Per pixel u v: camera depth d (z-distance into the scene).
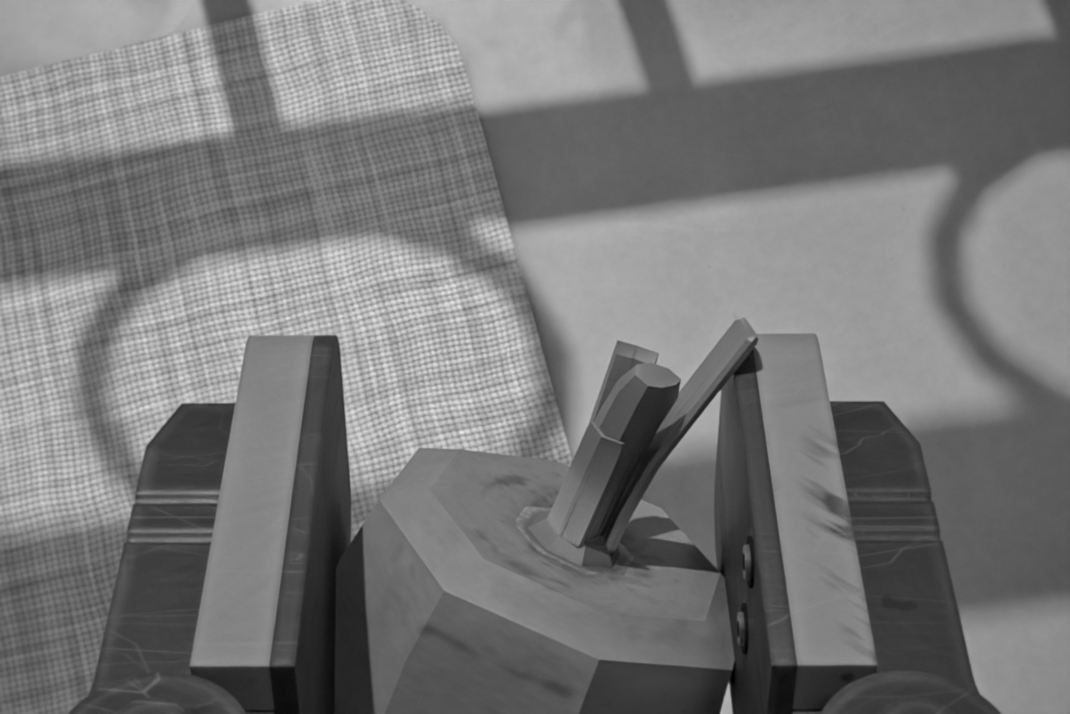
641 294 0.522
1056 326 0.514
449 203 0.529
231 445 0.147
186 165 0.536
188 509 0.147
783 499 0.142
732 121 0.536
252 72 0.544
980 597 0.493
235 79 0.543
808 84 0.539
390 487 0.158
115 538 0.504
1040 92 0.535
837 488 0.142
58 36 0.553
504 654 0.146
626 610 0.150
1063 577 0.494
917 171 0.529
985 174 0.528
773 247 0.524
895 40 0.542
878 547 0.144
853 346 0.515
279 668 0.130
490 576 0.148
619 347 0.157
